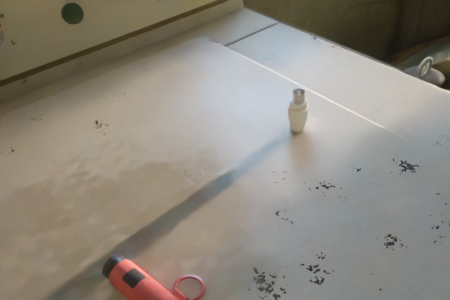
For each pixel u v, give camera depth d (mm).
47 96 512
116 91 474
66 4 522
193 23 628
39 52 520
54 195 358
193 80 482
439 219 318
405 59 1093
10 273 304
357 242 307
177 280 288
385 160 368
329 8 1022
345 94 480
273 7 909
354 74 509
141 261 304
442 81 563
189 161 381
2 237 328
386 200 334
